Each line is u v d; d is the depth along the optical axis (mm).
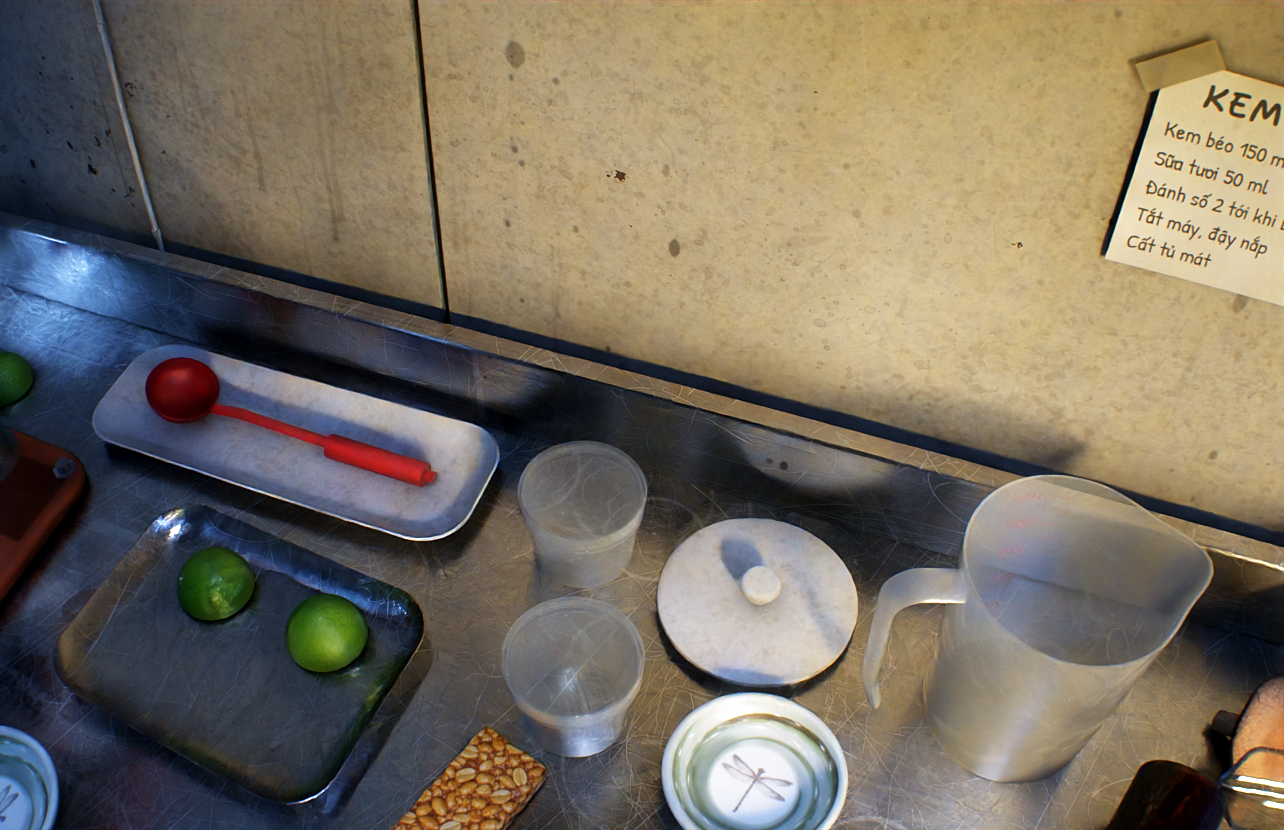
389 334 744
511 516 726
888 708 638
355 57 647
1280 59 466
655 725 629
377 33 630
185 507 703
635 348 736
